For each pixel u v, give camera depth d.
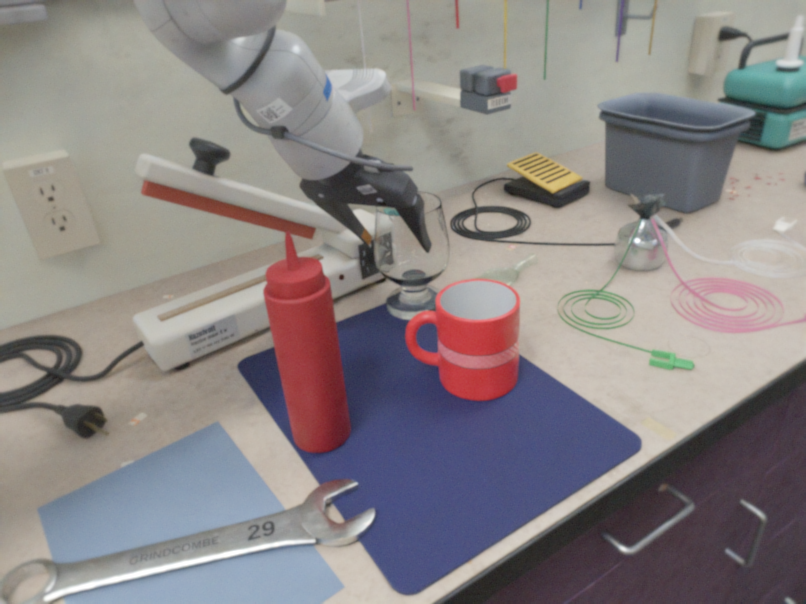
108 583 0.464
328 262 0.795
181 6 0.403
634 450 0.540
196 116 0.841
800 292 0.742
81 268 0.840
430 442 0.568
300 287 0.483
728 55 1.409
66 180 0.748
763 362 0.636
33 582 0.477
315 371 0.519
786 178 1.044
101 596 0.461
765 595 1.053
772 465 0.799
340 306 0.797
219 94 0.846
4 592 0.464
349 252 0.791
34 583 0.476
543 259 0.864
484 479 0.525
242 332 0.729
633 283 0.790
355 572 0.463
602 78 1.224
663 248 0.787
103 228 0.835
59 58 0.732
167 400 0.658
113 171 0.813
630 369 0.643
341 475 0.542
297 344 0.504
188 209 0.886
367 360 0.684
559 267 0.840
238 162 0.898
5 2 0.672
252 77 0.464
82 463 0.585
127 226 0.850
